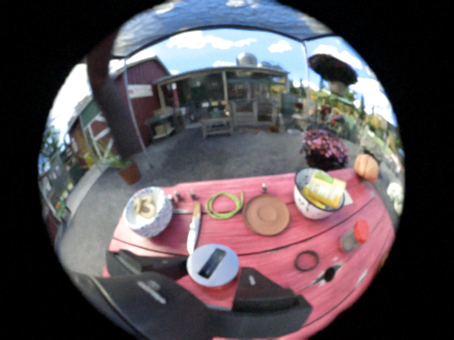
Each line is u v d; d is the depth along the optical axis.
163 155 2.496
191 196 0.405
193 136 3.308
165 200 0.313
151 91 3.024
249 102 3.669
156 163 2.218
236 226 0.317
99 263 0.507
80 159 2.615
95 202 1.374
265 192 0.399
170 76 2.801
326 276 0.148
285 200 0.365
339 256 0.150
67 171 1.617
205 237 0.297
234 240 0.283
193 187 0.469
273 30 0.512
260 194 0.403
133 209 0.313
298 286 0.142
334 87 0.593
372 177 0.218
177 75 2.846
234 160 1.961
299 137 2.718
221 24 0.530
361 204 0.236
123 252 0.056
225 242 0.281
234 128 3.539
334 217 0.258
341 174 0.414
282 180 0.446
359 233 0.109
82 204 1.301
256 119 3.465
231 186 0.452
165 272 0.071
